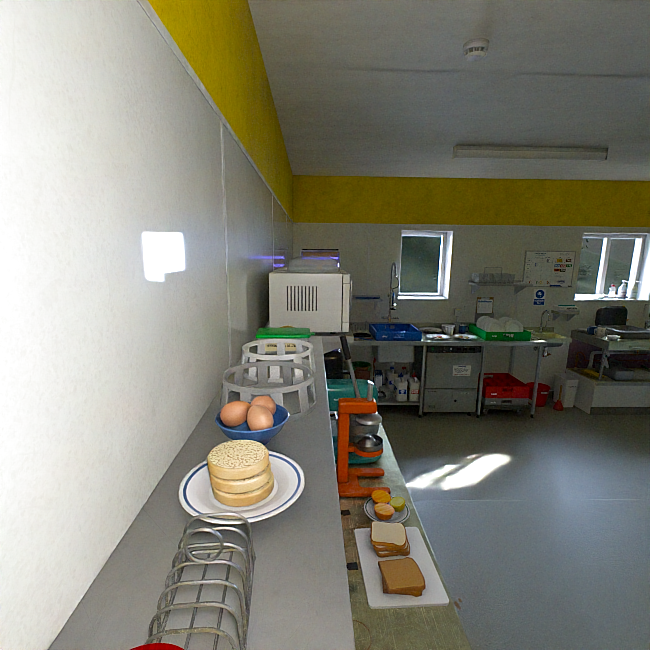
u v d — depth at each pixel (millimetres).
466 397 4379
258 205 1601
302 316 1625
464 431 4078
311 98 2193
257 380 941
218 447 551
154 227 547
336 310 1624
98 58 402
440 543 2505
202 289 788
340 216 4530
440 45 1616
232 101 1091
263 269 1777
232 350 1090
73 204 361
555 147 3132
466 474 3288
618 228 4639
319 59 1746
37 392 315
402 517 1389
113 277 434
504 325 4496
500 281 4493
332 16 1425
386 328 4629
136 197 490
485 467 3398
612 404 4517
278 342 1165
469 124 2608
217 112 892
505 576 2255
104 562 419
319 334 1658
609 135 2816
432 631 988
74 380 364
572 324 4861
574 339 4904
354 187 4470
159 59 561
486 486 3122
